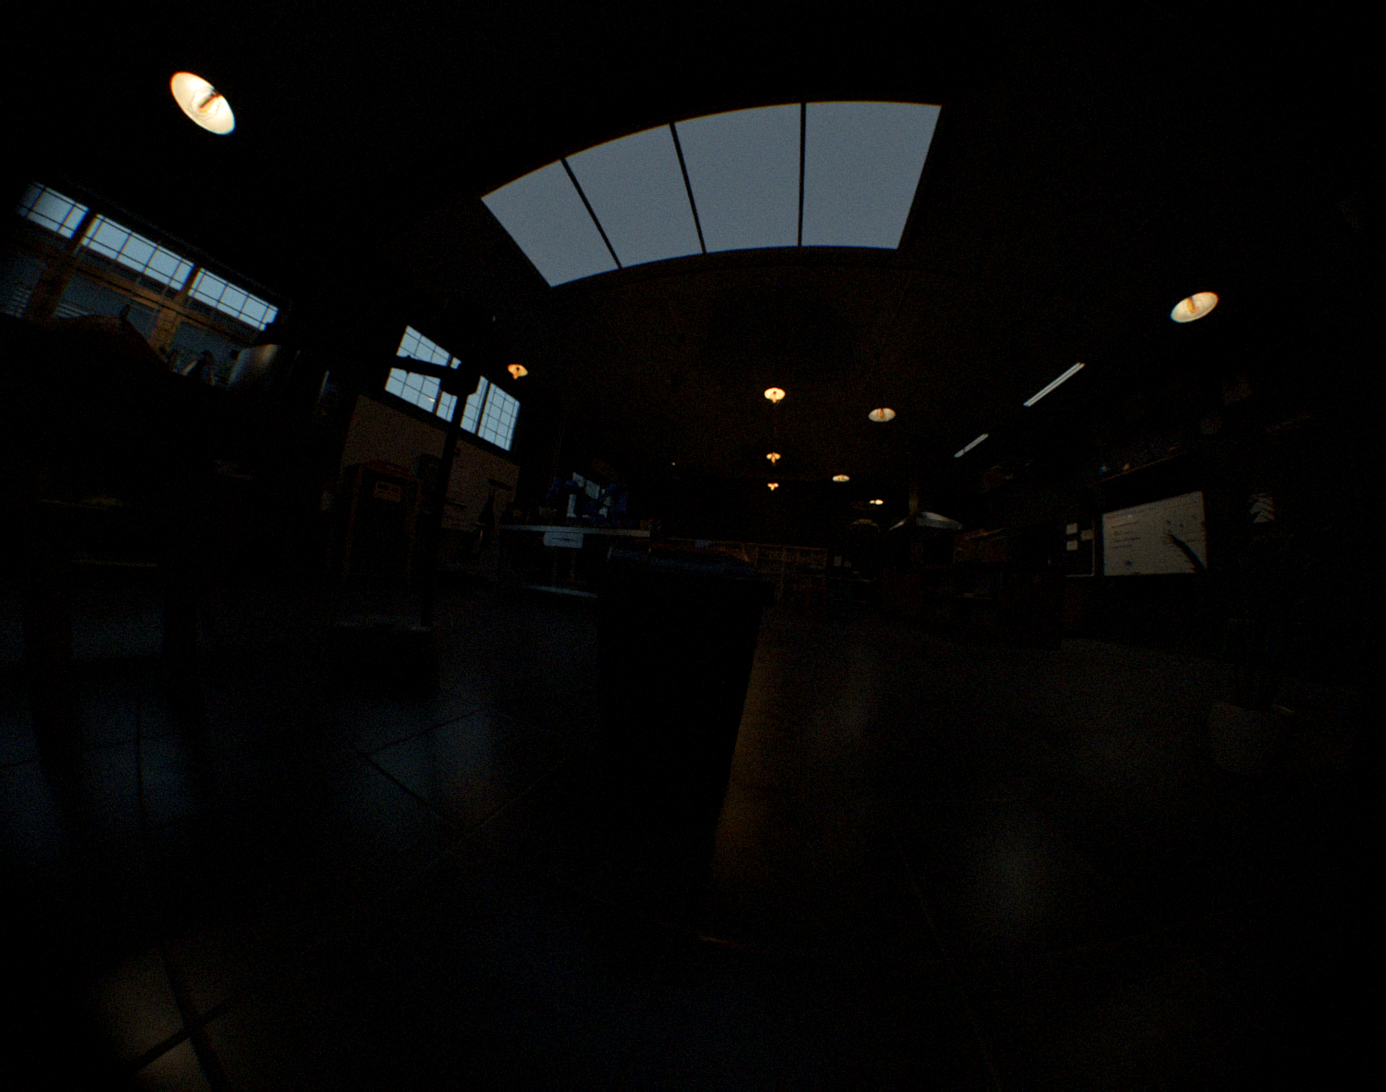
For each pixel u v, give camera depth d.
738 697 0.454
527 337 3.591
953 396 3.995
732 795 0.554
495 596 3.125
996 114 0.800
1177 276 1.017
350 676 0.704
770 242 2.270
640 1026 0.157
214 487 1.103
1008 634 2.573
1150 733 0.569
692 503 10.035
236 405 0.346
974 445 5.240
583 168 1.613
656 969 0.217
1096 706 0.866
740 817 0.489
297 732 0.401
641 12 0.641
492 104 1.034
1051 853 0.301
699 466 9.074
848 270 2.433
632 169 1.650
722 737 0.455
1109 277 1.407
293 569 1.797
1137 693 0.933
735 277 2.761
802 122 1.206
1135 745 0.531
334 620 1.167
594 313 3.388
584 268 2.666
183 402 0.264
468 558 4.057
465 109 1.018
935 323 2.788
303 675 0.610
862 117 1.098
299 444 0.567
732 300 3.095
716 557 0.505
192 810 0.155
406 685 0.762
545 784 0.512
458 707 0.725
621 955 0.228
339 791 0.325
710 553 0.524
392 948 0.161
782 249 2.307
